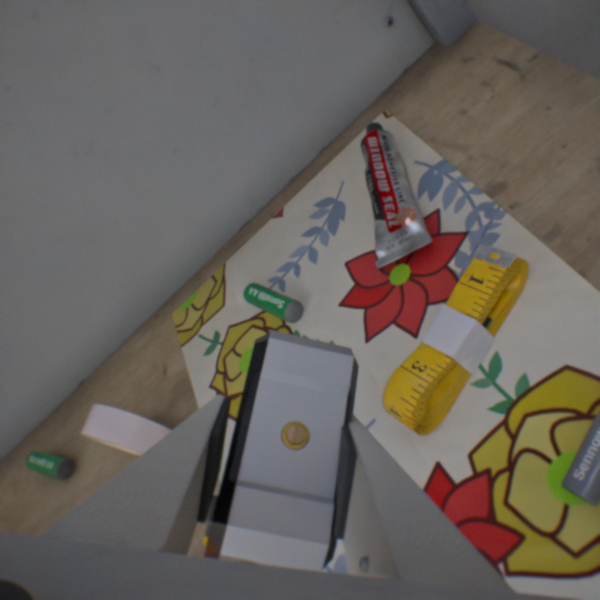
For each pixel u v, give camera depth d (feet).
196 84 1.355
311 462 0.513
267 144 1.498
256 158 1.507
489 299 0.958
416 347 1.080
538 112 1.193
